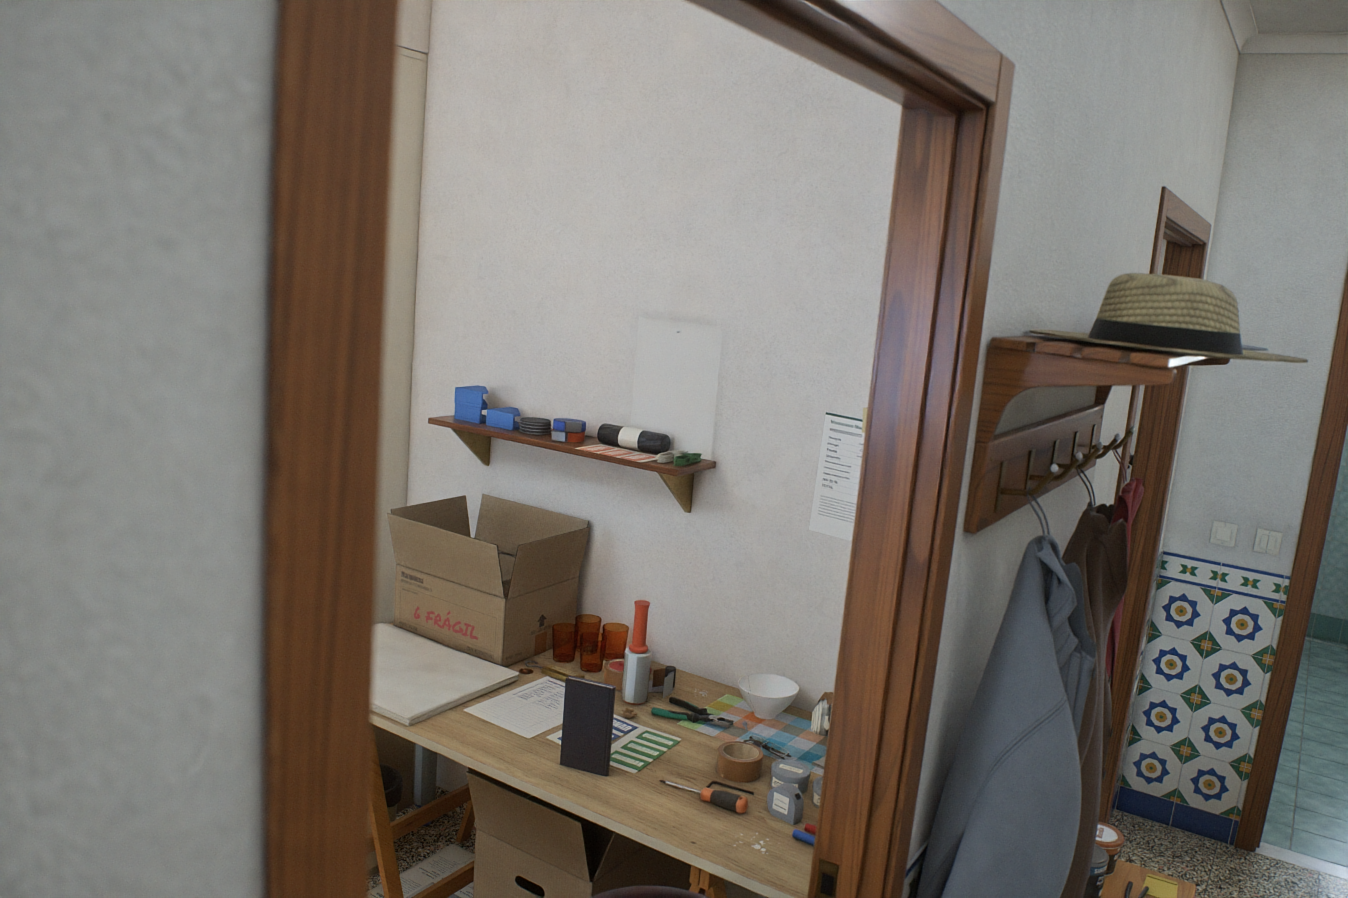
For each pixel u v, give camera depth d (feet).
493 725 7.835
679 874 8.573
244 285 1.483
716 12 2.930
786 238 8.353
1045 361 4.490
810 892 4.907
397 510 9.550
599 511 9.657
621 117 9.088
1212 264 11.325
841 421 8.252
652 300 9.106
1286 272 10.936
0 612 1.263
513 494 10.212
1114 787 11.799
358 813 1.797
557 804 6.898
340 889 1.789
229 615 1.552
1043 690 4.758
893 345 4.396
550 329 9.754
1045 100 4.794
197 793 1.551
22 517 1.269
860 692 4.641
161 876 1.518
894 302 4.374
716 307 8.767
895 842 4.642
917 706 4.527
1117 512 6.490
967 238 4.179
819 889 4.853
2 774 1.294
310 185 1.507
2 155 1.178
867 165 7.923
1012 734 4.773
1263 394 11.180
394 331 10.505
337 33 1.499
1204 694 11.790
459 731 7.684
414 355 10.764
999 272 4.597
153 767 1.481
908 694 4.517
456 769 11.062
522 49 9.605
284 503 1.563
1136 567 11.319
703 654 9.192
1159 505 11.157
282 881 1.675
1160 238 8.027
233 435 1.509
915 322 4.300
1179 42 7.657
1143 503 11.215
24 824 1.327
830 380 8.273
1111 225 6.512
